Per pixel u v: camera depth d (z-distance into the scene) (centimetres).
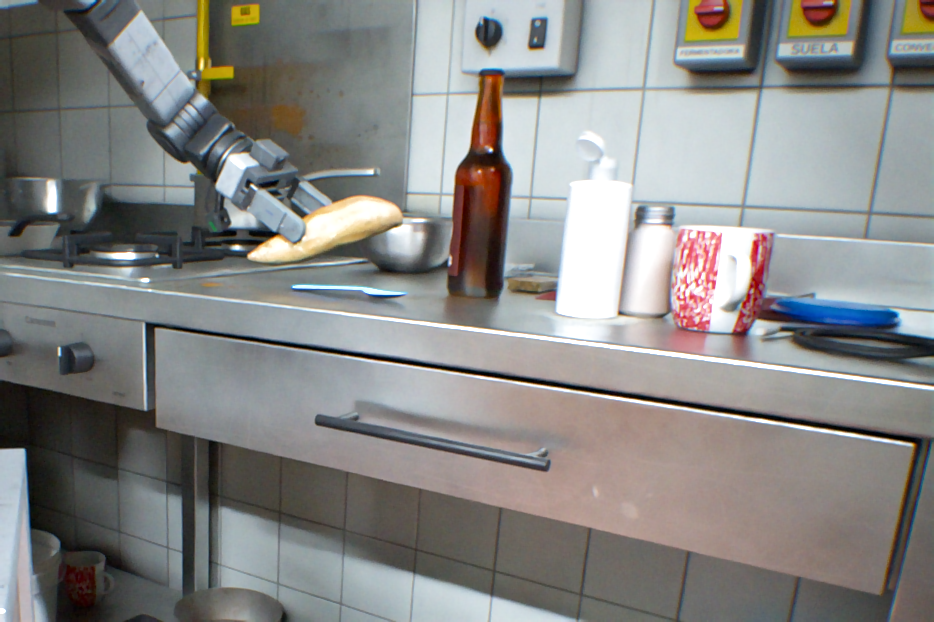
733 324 84.8
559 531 149.1
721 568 135.2
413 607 169.3
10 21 197.6
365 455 96.0
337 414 96.9
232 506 190.3
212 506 193.7
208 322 103.8
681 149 125.7
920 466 69.7
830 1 103.2
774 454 72.8
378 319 90.8
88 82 187.9
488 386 86.1
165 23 173.0
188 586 192.7
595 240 89.6
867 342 83.2
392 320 89.9
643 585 142.7
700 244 83.7
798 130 116.9
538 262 139.1
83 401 210.4
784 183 119.2
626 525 81.2
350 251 158.0
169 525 202.7
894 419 66.7
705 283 84.1
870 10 109.3
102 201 190.0
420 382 90.3
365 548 172.8
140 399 114.7
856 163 113.9
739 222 123.5
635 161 129.8
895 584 71.9
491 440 87.2
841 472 70.2
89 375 119.3
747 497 74.7
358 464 96.8
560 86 133.4
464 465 89.5
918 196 110.8
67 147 195.6
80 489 218.0
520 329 84.0
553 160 136.4
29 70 197.3
